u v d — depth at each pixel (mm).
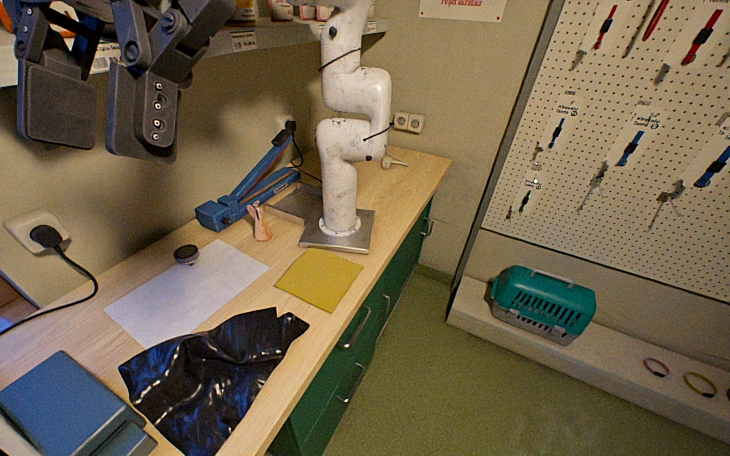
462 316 1498
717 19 703
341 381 929
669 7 808
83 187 667
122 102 134
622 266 1234
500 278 1452
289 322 637
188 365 528
